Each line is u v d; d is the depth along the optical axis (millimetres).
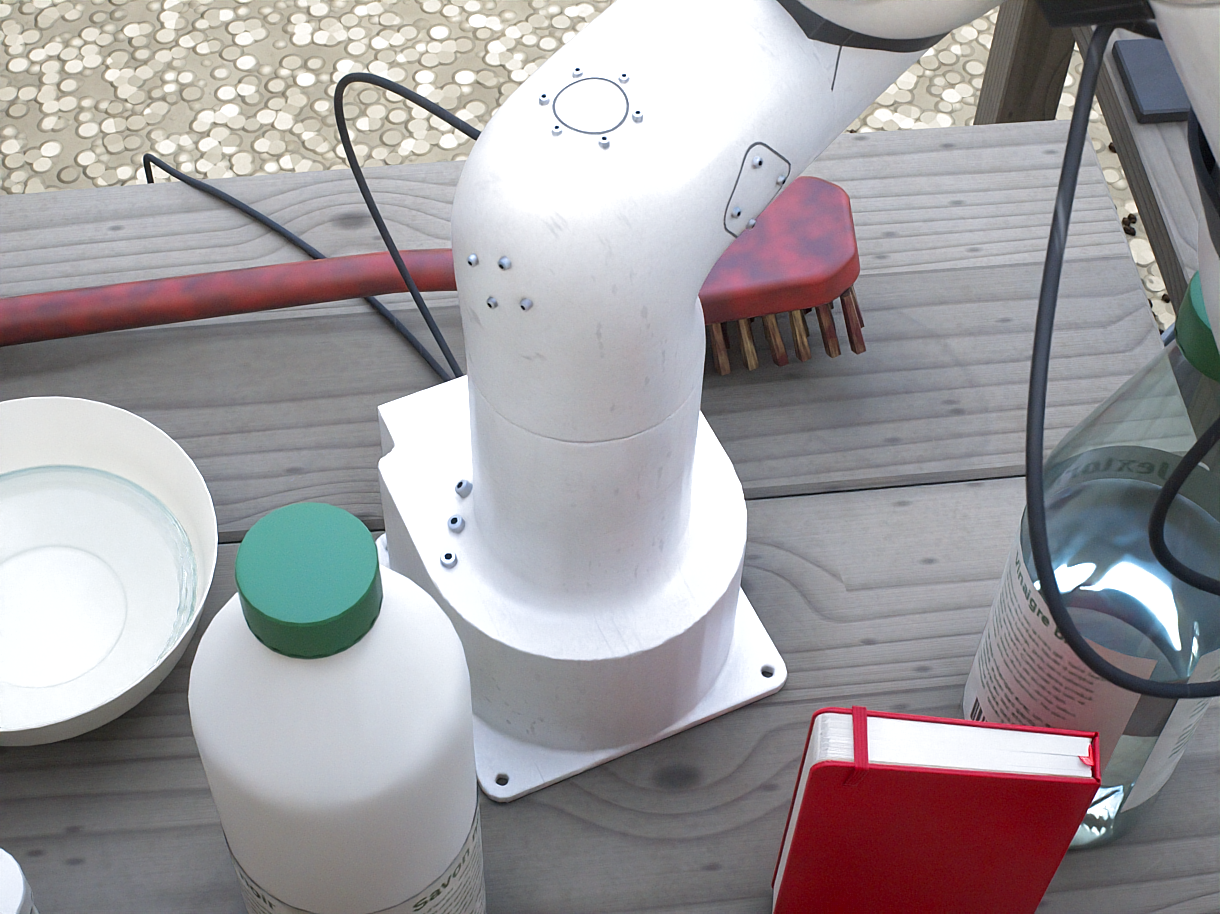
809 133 622
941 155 964
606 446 648
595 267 579
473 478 715
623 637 718
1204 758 776
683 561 734
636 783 767
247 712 549
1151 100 1130
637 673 726
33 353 886
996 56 1407
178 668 794
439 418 773
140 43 2158
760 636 800
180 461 790
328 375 881
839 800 635
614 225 575
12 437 810
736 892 742
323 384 878
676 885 743
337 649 531
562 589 716
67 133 2079
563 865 747
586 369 612
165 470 801
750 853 751
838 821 647
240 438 860
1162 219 1094
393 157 2065
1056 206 398
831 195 848
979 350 894
